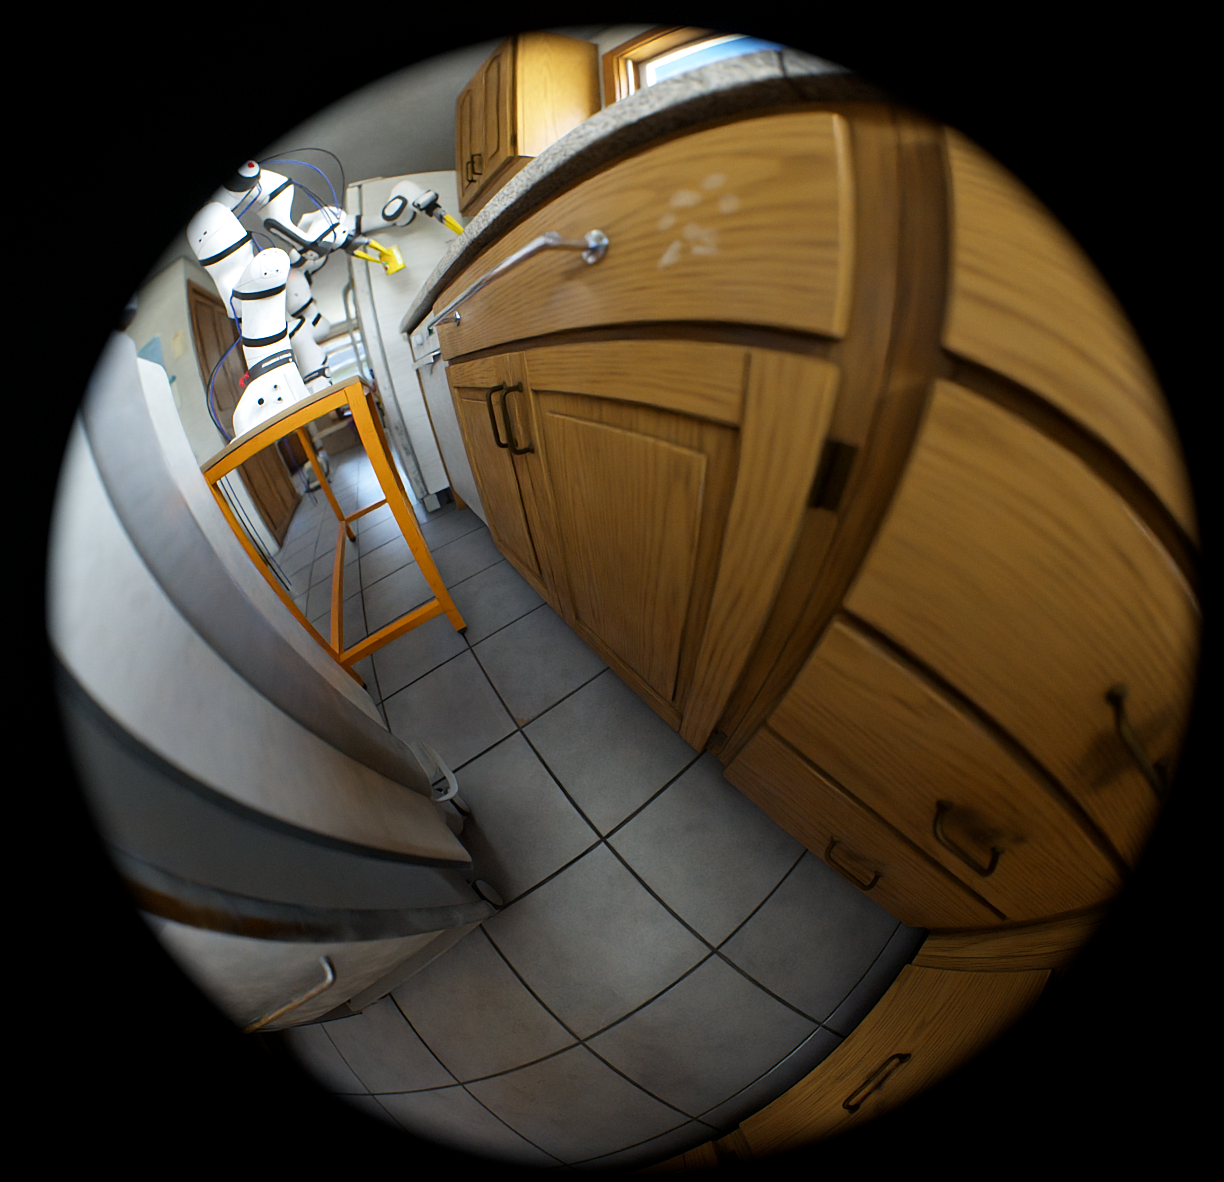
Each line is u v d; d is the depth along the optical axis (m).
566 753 0.645
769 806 0.421
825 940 0.317
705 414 0.207
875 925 0.307
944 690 0.156
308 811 0.114
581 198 0.138
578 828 0.532
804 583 0.236
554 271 0.214
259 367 0.275
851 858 0.302
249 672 0.131
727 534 0.252
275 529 1.435
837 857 0.329
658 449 0.264
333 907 0.122
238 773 0.076
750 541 0.237
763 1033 0.196
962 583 0.119
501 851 0.491
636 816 0.547
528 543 0.697
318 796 0.135
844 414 0.148
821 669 0.236
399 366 0.957
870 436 0.143
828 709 0.247
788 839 0.482
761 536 0.226
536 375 0.337
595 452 0.337
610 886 0.450
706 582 0.317
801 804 0.347
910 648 0.162
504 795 0.575
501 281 0.275
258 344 0.243
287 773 0.119
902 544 0.143
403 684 0.764
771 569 0.233
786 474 0.184
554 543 0.563
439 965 0.298
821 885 0.402
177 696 0.055
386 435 3.416
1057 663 0.074
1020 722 0.099
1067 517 0.055
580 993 0.293
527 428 0.425
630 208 0.127
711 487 0.252
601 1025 0.242
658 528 0.322
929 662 0.153
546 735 0.675
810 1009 0.212
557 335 0.296
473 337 0.408
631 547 0.380
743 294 0.131
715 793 0.569
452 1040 0.169
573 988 0.301
